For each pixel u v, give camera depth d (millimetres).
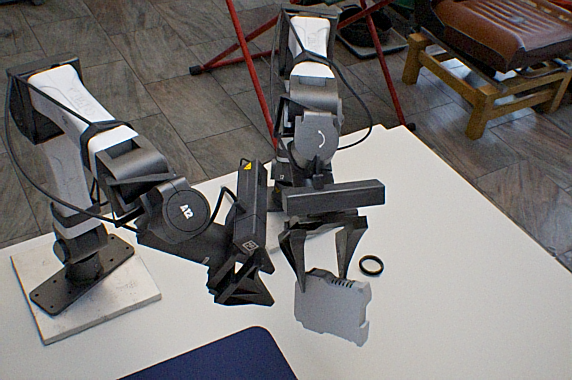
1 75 3097
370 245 1349
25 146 2738
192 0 3829
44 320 1123
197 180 2681
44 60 889
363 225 834
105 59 3281
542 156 3021
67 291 1160
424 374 1133
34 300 1140
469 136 3070
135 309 1178
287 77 1119
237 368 1103
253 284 836
